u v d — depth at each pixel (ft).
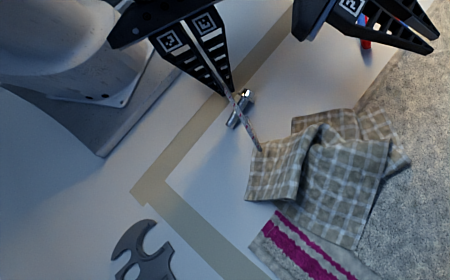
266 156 1.104
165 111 1.310
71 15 1.101
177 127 1.263
